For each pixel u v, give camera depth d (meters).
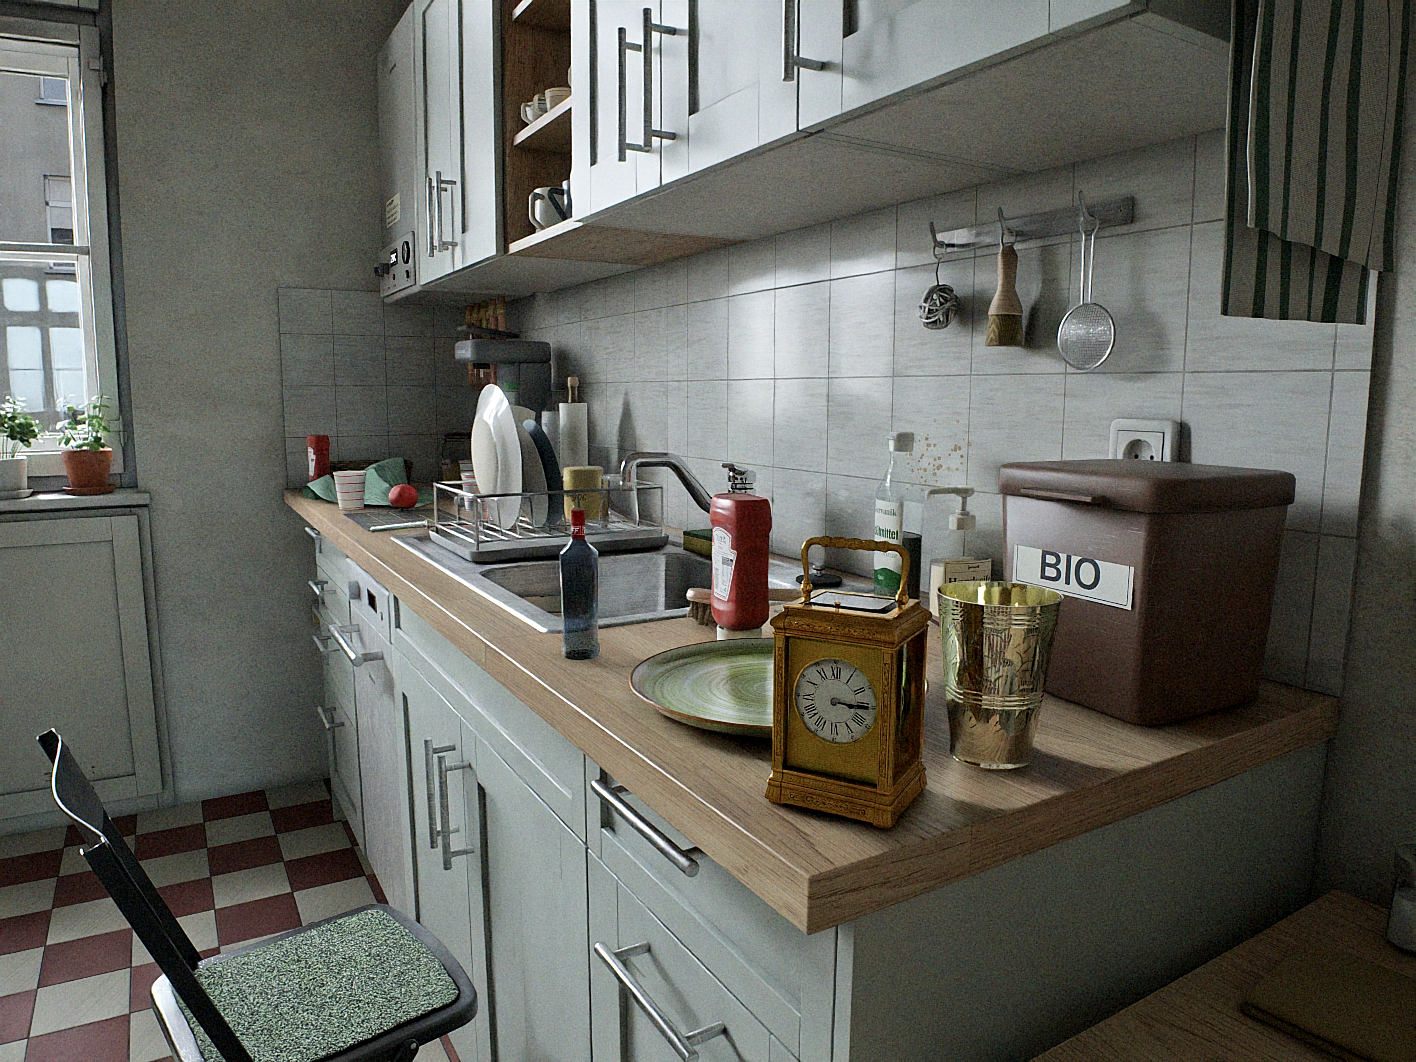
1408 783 0.799
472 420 2.978
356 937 1.247
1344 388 0.819
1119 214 1.000
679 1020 0.800
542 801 1.045
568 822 0.976
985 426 1.194
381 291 2.699
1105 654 0.794
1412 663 0.792
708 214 1.386
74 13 2.430
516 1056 1.242
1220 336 0.917
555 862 1.021
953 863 0.594
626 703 0.837
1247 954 0.731
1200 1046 0.625
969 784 0.661
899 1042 0.599
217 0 2.471
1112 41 0.683
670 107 1.168
